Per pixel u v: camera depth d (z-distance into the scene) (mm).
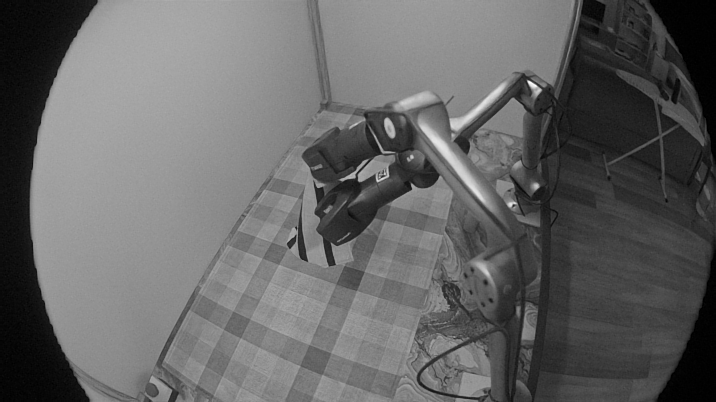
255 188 1007
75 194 384
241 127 858
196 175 729
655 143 2026
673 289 1456
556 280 1667
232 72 749
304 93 1149
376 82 1187
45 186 290
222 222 876
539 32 805
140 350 590
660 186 2085
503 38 874
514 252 314
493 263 332
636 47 3496
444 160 336
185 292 760
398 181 586
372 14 964
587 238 1828
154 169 589
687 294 1375
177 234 702
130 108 479
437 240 874
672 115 1403
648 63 3564
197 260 794
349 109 1285
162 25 475
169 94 571
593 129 2294
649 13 2723
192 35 570
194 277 791
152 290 635
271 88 942
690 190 2033
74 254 391
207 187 781
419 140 381
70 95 307
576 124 2346
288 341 709
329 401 617
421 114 374
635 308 1459
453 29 916
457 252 848
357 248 870
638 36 3415
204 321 737
